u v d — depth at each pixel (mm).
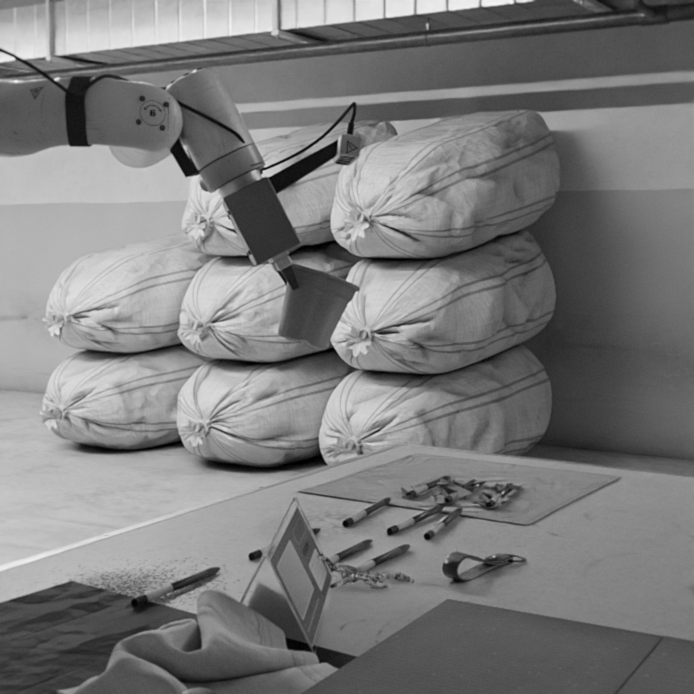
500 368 5525
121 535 1302
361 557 1215
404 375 5229
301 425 5587
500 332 5331
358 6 5528
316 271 1325
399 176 5010
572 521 1374
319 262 5748
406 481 1591
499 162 5208
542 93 6222
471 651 685
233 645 830
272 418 5488
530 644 697
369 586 1113
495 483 1580
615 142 6030
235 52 6043
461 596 1083
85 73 6609
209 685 827
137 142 1243
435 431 5042
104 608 1040
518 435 5511
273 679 824
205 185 1351
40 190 8292
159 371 6118
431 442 5013
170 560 1202
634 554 1230
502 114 5810
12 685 860
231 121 1321
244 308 5451
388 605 1056
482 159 5156
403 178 4983
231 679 833
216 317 5484
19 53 6761
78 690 806
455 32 5359
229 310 5459
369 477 1617
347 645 951
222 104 1319
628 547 1258
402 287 5022
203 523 1359
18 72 7244
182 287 6116
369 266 5254
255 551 1207
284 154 5591
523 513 1406
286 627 995
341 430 5087
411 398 5046
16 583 1120
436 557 1216
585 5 5030
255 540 1283
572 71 6124
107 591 1091
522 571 1165
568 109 6152
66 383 6030
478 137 5279
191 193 5619
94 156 7988
